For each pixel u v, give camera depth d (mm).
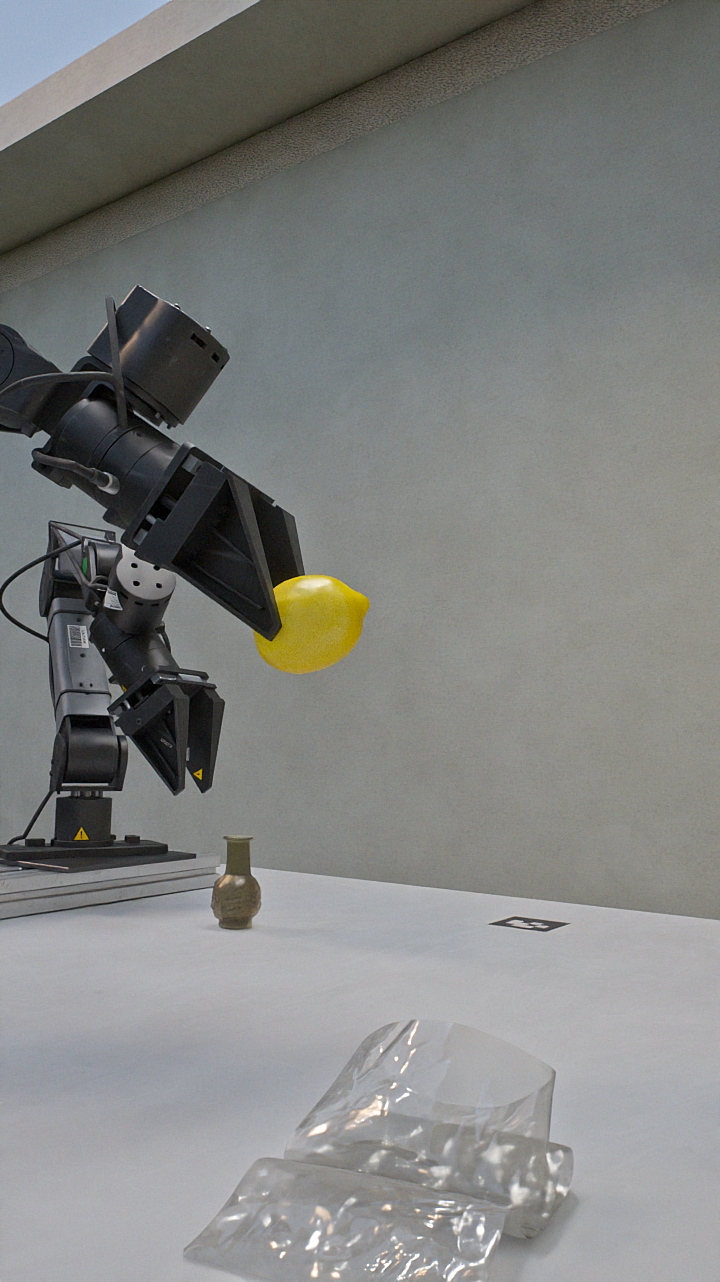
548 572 1995
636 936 932
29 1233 346
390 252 2320
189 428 2672
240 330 2593
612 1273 327
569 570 1968
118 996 674
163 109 2540
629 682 1872
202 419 2645
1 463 3187
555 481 2006
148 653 986
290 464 2441
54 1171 397
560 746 1942
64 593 1260
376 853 2174
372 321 2331
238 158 2664
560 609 1971
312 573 2364
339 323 2392
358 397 2334
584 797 1902
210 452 2614
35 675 2968
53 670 1201
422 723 2137
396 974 756
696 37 1921
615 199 1989
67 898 1019
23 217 3076
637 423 1914
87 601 1036
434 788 2103
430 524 2176
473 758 2054
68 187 2905
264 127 2606
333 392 2381
